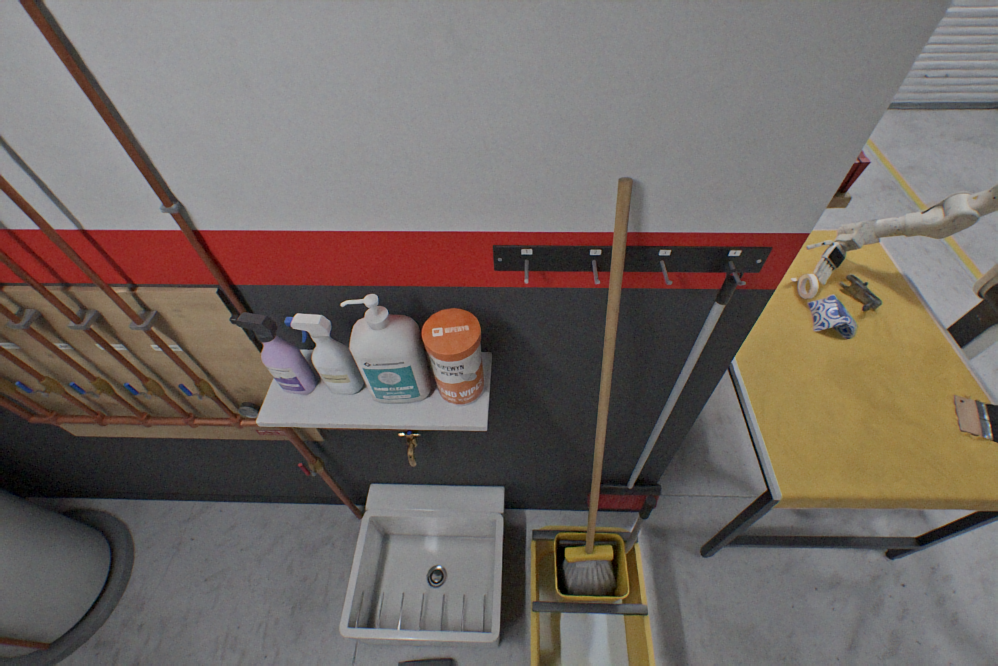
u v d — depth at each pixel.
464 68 0.704
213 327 1.194
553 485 2.015
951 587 2.025
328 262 1.026
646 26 0.654
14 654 1.861
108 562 2.096
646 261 0.987
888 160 3.987
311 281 1.074
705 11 0.638
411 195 0.884
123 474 2.070
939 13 0.631
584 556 1.589
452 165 0.832
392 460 1.859
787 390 1.703
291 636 1.961
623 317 1.140
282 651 1.930
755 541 1.950
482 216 0.917
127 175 0.869
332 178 0.860
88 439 1.791
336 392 1.182
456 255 0.999
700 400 1.431
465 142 0.797
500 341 1.230
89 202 0.919
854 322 1.827
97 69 0.722
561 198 0.879
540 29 0.661
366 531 1.927
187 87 0.739
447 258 1.006
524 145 0.798
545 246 0.966
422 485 2.040
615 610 1.607
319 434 1.659
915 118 4.396
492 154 0.813
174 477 2.079
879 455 1.546
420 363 1.078
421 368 1.092
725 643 1.917
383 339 0.997
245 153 0.826
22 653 1.878
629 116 0.754
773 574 2.069
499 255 0.987
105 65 0.717
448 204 0.897
